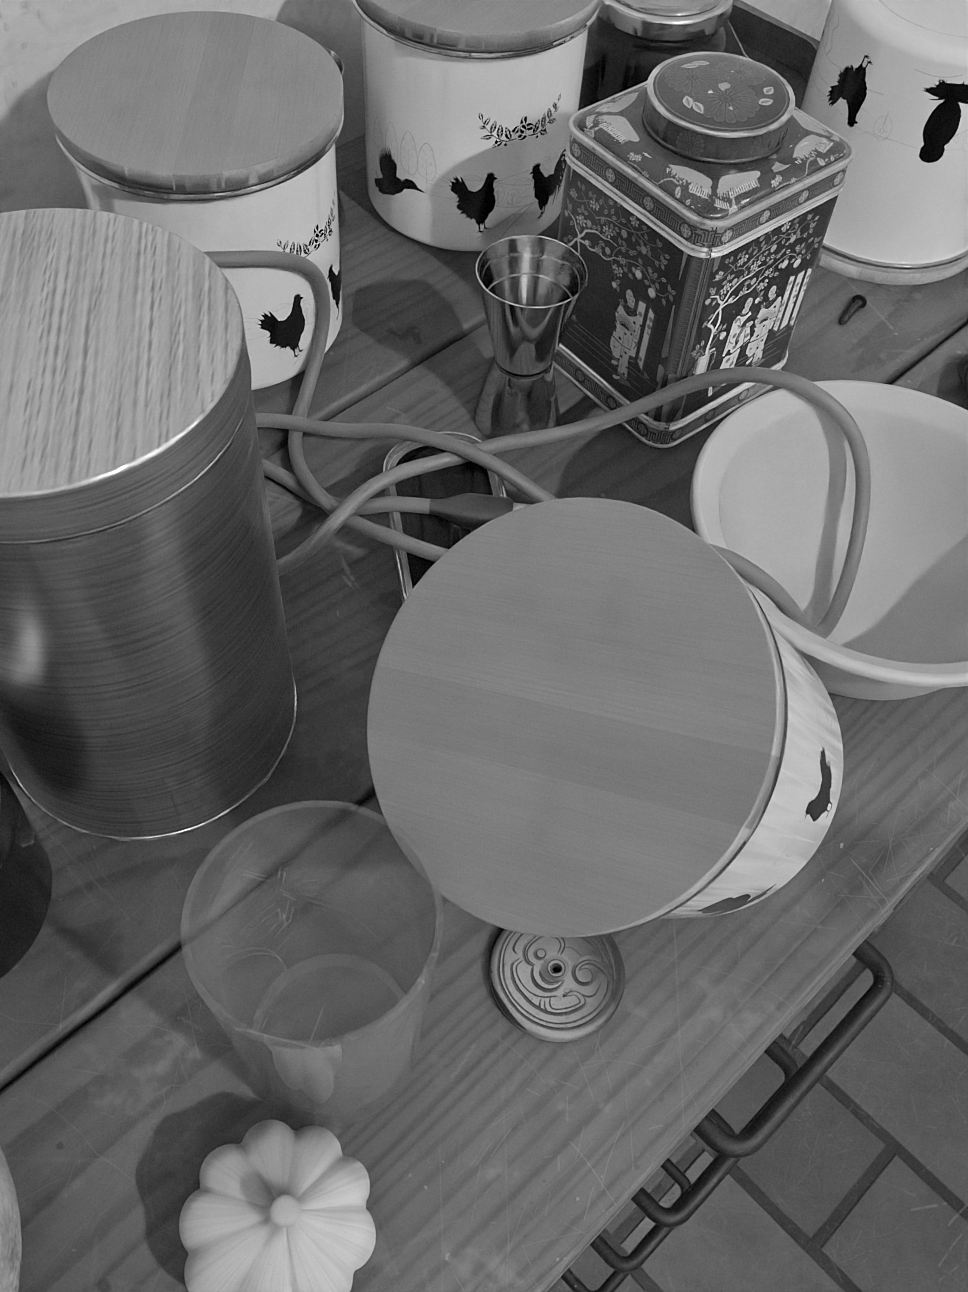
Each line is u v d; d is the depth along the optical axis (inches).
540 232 25.45
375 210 25.90
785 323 21.93
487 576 13.71
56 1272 14.20
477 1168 15.04
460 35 21.12
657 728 12.44
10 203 23.44
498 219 24.48
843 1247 43.55
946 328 24.56
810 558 20.56
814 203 19.67
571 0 21.82
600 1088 15.66
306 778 18.07
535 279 20.89
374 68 22.88
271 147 18.91
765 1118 21.29
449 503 19.64
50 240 13.49
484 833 13.08
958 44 21.55
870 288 25.13
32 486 11.43
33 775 16.43
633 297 20.50
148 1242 14.42
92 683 14.06
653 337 20.61
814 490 20.44
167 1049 15.71
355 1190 13.79
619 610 12.90
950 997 48.99
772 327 21.71
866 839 17.86
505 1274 14.38
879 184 23.72
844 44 22.68
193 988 16.18
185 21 20.89
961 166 23.21
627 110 19.55
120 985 16.27
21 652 13.54
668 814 12.21
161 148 18.77
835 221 24.78
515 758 13.10
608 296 21.03
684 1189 39.36
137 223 13.72
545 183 24.42
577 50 22.67
